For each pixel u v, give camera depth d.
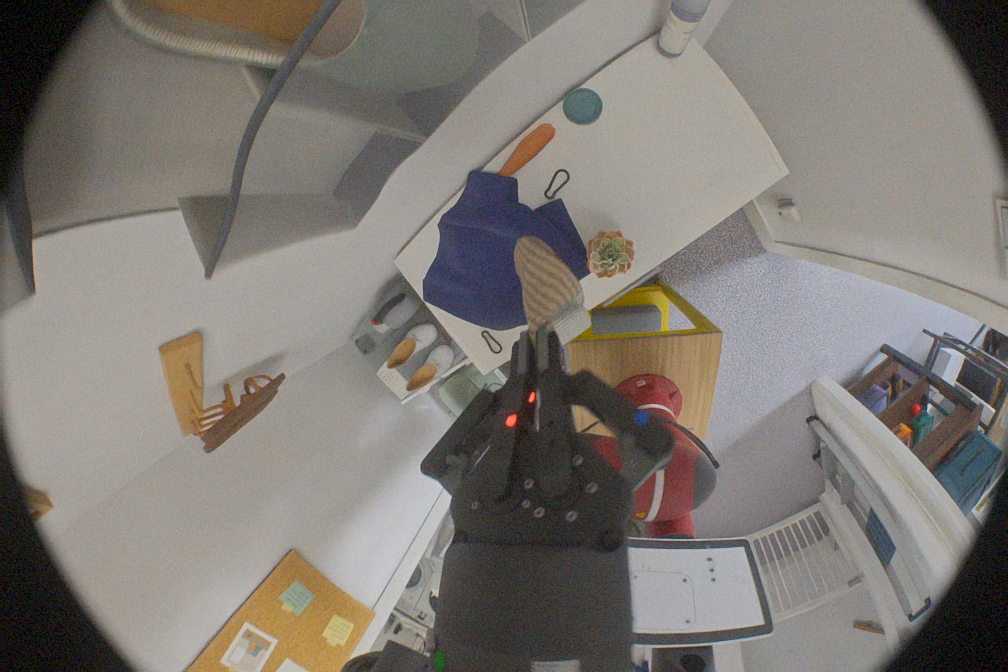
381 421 1.030
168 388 0.254
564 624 0.050
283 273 0.345
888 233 0.310
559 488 0.093
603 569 0.064
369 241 0.482
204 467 0.459
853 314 0.874
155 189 0.100
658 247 0.470
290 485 0.630
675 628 0.192
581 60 0.350
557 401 0.130
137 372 0.188
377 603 0.569
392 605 0.598
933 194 0.154
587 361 0.686
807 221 0.604
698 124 0.376
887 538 0.360
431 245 0.592
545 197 0.493
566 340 0.202
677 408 0.648
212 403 0.452
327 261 0.424
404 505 0.882
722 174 0.393
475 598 0.059
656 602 0.231
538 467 0.110
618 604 0.057
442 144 0.365
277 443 0.671
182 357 0.243
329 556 0.581
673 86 0.365
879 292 0.783
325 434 0.819
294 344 0.621
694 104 0.365
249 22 0.067
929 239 0.198
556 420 0.118
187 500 0.375
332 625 0.433
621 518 0.083
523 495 0.103
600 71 0.391
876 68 0.142
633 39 0.351
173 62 0.056
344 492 0.750
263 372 0.590
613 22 0.281
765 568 1.522
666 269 1.132
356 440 0.899
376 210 0.405
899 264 0.306
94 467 0.146
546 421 0.119
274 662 0.257
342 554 0.613
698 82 0.348
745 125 0.348
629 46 0.370
